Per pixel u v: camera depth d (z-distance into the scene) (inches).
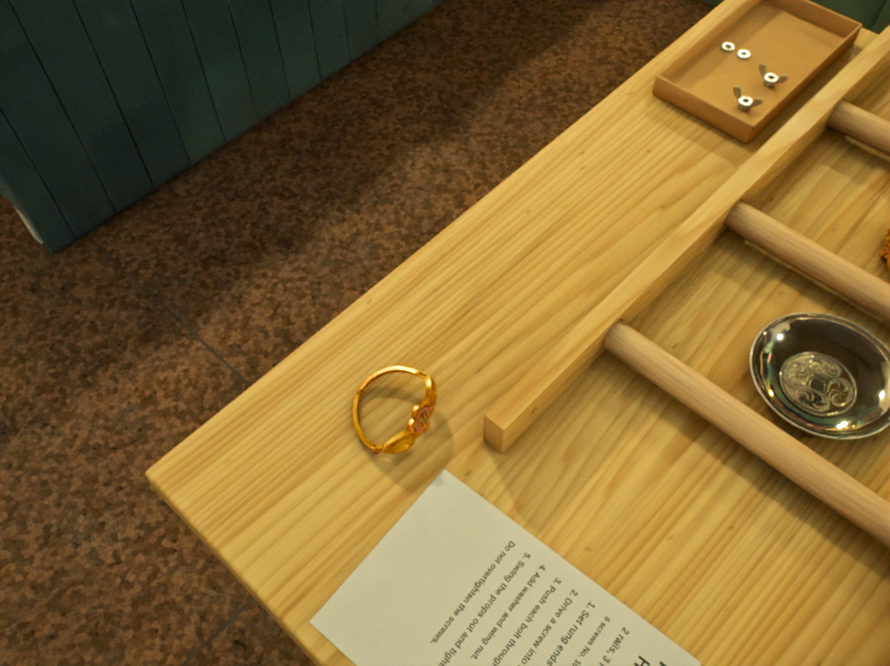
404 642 21.22
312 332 64.84
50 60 59.57
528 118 78.07
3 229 71.31
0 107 58.92
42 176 64.49
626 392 25.22
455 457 24.10
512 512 23.13
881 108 31.98
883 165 30.31
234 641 51.92
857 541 22.54
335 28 78.68
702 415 24.01
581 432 24.48
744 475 23.65
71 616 52.99
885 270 27.65
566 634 21.26
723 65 33.40
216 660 51.31
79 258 69.40
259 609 52.97
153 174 72.46
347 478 23.79
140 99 67.02
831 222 28.86
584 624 21.39
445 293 27.43
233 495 23.56
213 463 24.13
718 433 24.40
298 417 24.92
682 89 31.56
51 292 67.46
